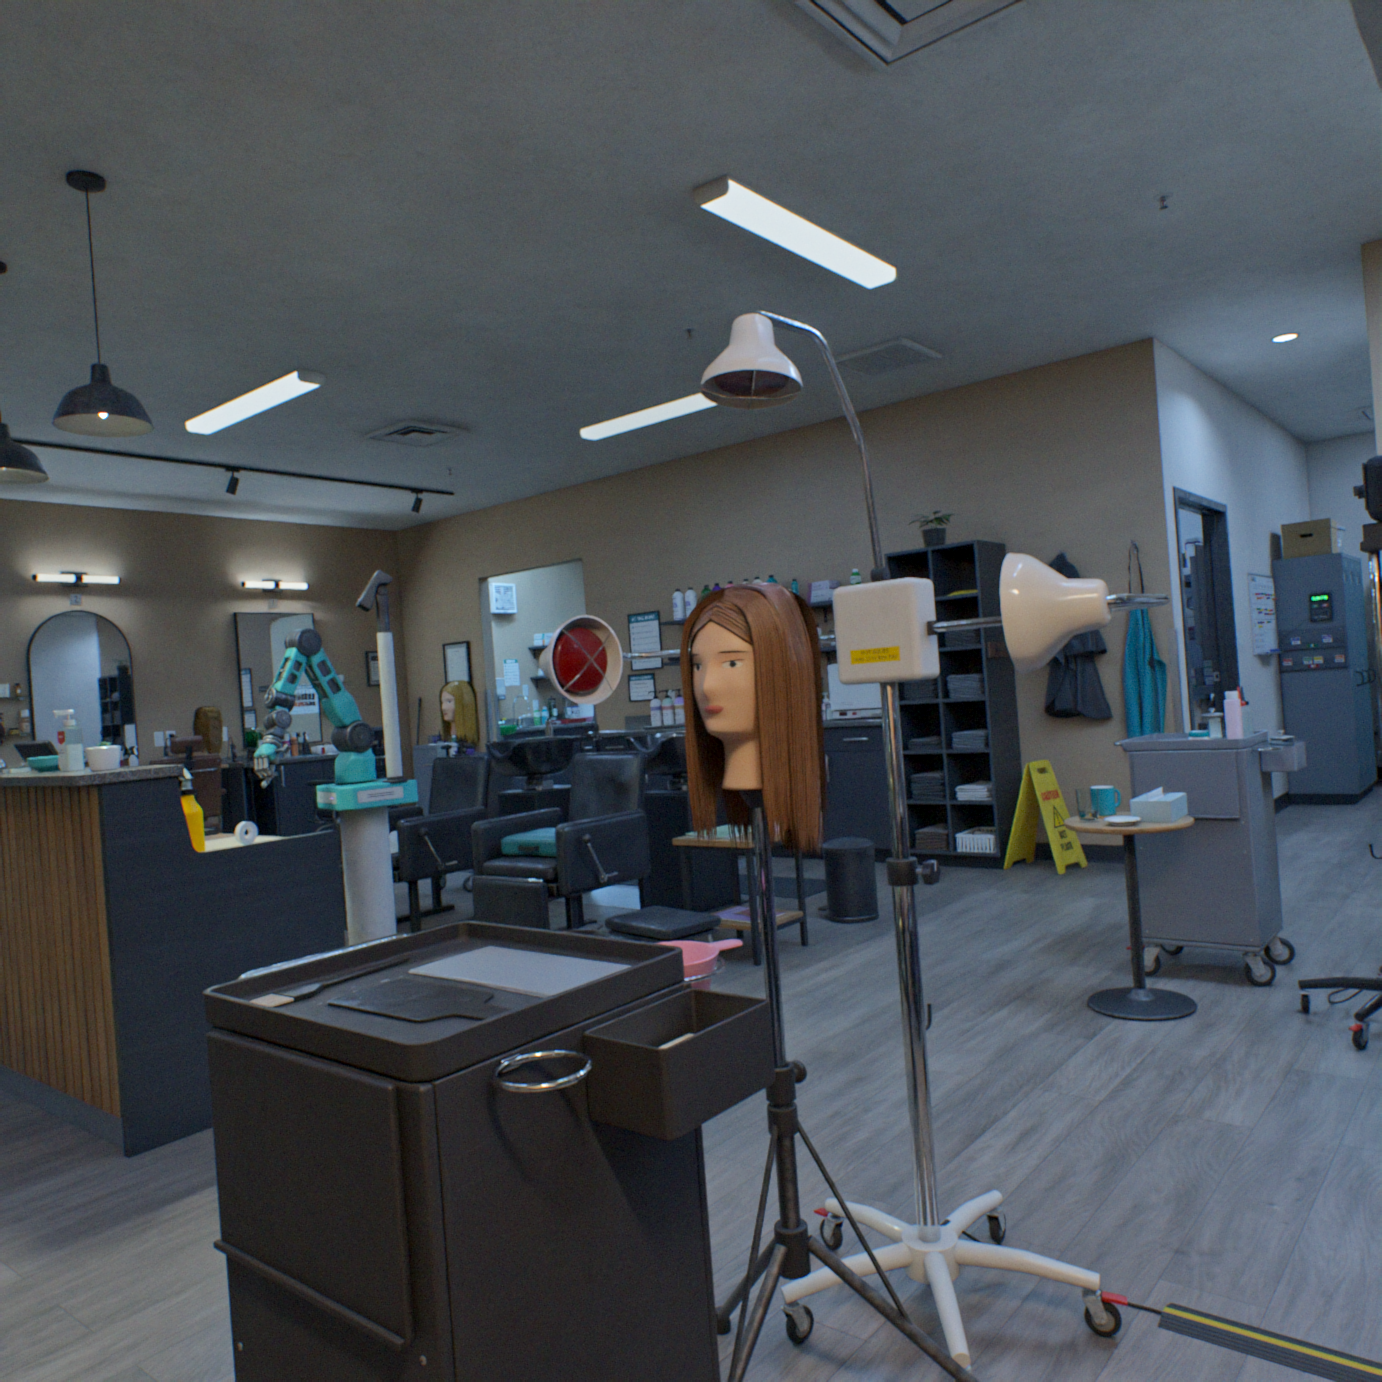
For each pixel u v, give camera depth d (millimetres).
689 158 3520
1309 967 3841
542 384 5896
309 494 8316
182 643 8610
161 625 8490
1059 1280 1842
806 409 6852
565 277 4432
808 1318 1881
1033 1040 3300
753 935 4421
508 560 9252
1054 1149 2547
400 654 10211
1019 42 3004
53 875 3146
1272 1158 2421
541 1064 1053
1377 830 6523
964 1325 1887
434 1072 956
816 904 5565
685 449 7728
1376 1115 2601
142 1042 2947
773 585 1579
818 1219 2297
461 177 3534
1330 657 7667
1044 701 6324
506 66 2939
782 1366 1810
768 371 1613
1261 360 6489
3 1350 2030
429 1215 945
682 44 2898
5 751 7596
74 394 3257
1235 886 3659
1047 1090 2903
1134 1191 2317
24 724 7623
